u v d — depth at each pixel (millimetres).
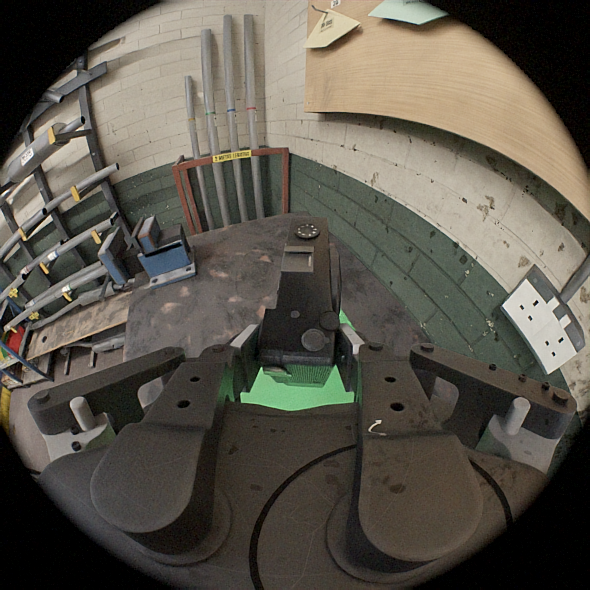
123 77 299
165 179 865
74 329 821
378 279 527
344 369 77
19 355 454
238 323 412
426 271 364
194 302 446
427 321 393
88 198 650
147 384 300
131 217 902
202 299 453
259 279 502
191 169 901
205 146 840
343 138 435
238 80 611
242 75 594
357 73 218
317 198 687
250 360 80
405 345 380
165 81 450
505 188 149
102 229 616
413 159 288
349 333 84
